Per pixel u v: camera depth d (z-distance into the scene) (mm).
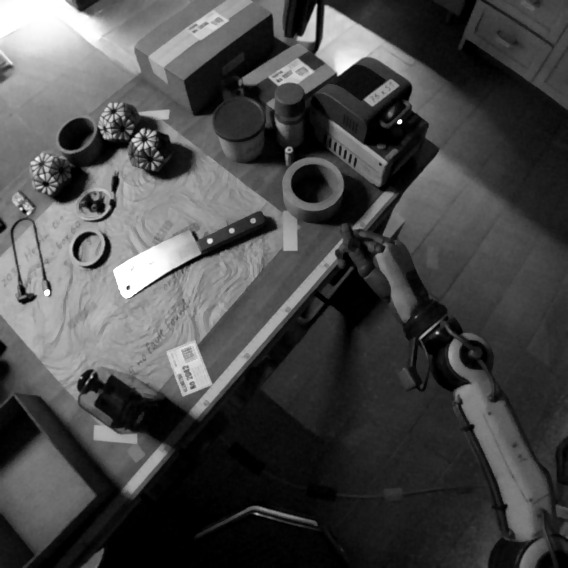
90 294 664
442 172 1888
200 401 635
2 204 692
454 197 1850
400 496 1380
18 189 708
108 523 538
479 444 503
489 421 502
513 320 1684
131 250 704
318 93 713
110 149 768
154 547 1188
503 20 1878
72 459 521
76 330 638
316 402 1466
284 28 1225
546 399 1582
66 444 541
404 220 1616
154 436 602
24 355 606
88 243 695
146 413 545
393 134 753
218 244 717
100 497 516
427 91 2051
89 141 715
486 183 1902
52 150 748
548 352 1654
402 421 1483
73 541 520
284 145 798
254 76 806
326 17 2154
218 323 685
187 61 742
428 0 2330
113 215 721
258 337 687
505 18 1863
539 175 1968
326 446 1414
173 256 705
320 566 1052
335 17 2163
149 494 1021
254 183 786
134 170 759
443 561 1308
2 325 616
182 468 1066
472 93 2093
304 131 798
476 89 2108
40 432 565
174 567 1175
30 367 601
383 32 2167
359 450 1425
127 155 768
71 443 556
